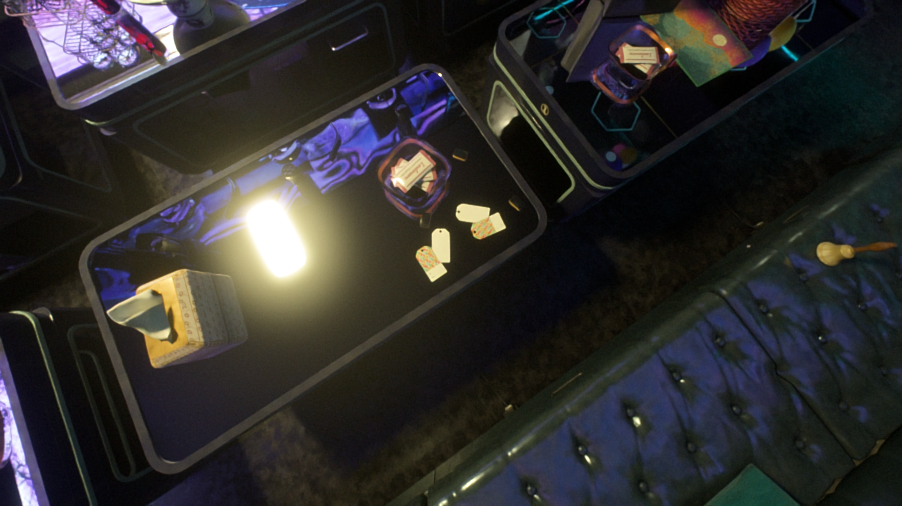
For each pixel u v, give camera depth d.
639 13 1.032
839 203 1.092
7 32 1.416
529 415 0.998
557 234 1.491
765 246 1.103
